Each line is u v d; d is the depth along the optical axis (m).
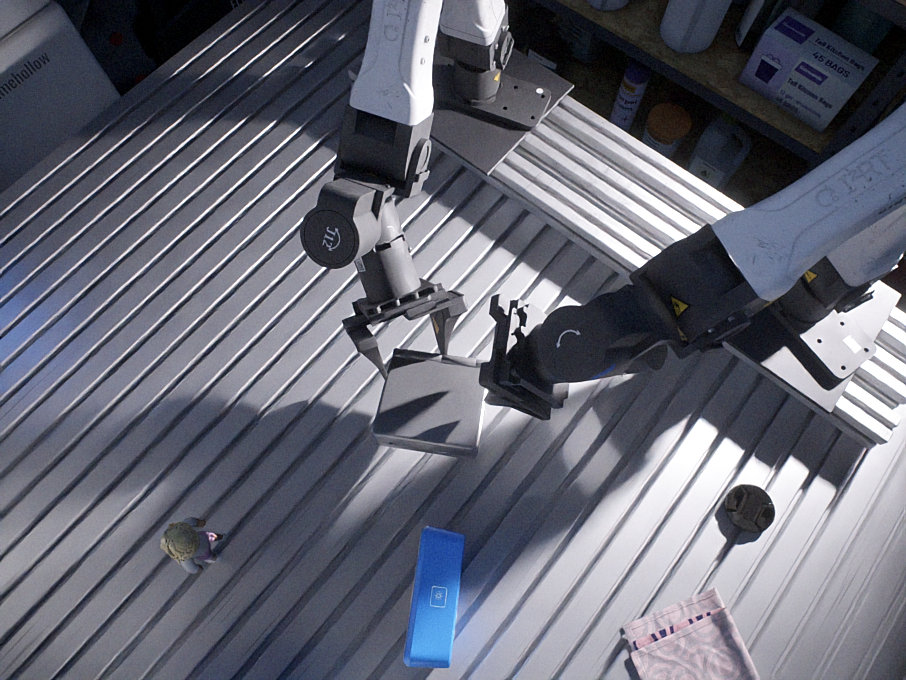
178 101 0.941
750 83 1.396
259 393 0.782
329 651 0.680
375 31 0.536
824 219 0.425
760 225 0.447
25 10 1.056
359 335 0.640
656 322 0.484
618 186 0.851
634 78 1.648
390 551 0.729
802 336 0.756
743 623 0.694
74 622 0.685
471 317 0.834
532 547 0.721
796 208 0.433
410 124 0.570
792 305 0.745
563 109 0.901
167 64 0.967
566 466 0.754
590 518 0.733
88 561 0.709
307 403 0.779
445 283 0.838
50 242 0.854
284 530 0.724
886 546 0.735
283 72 0.963
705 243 0.468
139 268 0.841
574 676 0.673
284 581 0.704
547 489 0.744
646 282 0.518
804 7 1.407
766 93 1.387
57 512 0.727
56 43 1.139
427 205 0.894
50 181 0.889
